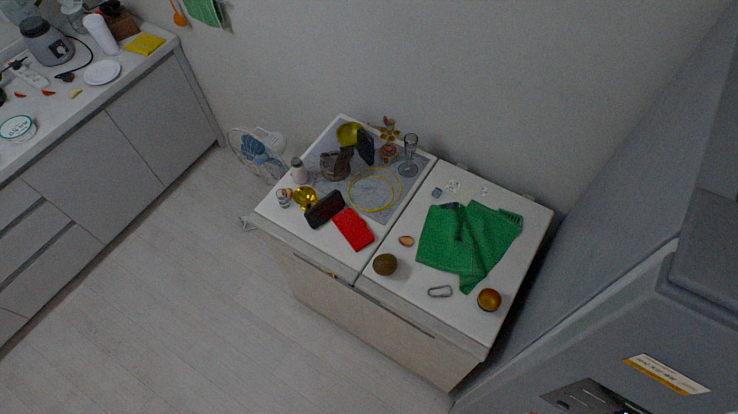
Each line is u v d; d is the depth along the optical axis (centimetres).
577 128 125.3
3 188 177.1
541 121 130.6
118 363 214.7
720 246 45.3
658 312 48.9
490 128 144.5
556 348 72.7
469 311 128.1
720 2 84.4
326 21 148.7
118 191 228.3
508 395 108.5
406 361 193.5
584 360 69.0
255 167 191.5
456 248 134.9
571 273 91.8
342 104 181.1
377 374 209.3
